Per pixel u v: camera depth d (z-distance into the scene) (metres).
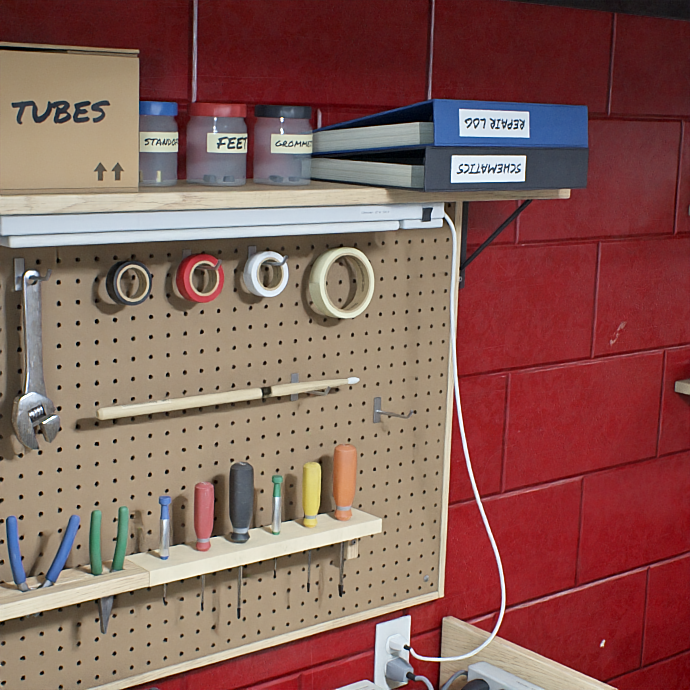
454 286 2.014
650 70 2.274
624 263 2.311
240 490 1.735
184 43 1.684
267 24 1.760
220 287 1.693
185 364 1.729
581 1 2.127
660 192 2.344
